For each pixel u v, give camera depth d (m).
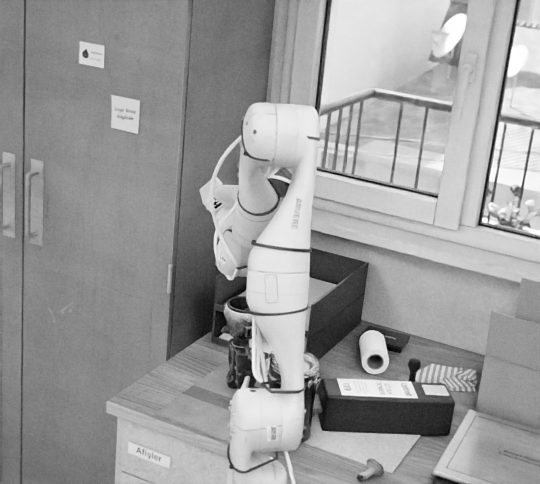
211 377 2.186
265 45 2.462
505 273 2.324
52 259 2.461
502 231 2.421
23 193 2.453
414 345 2.459
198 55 2.181
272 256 1.400
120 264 2.366
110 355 2.455
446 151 2.384
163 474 2.049
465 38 2.291
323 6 2.453
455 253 2.385
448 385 2.253
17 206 2.468
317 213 2.576
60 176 2.379
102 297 2.417
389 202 2.487
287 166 1.420
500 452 1.920
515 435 1.988
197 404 2.067
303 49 2.485
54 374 2.561
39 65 2.320
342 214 2.581
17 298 2.552
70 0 2.231
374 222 2.546
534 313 2.275
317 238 2.582
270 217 1.543
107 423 2.520
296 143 1.387
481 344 2.449
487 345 2.101
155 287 2.335
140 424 2.027
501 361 2.105
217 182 1.862
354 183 2.519
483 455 1.903
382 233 2.474
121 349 2.433
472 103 2.323
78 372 2.520
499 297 2.395
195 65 2.179
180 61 2.141
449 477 1.827
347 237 2.490
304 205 1.406
